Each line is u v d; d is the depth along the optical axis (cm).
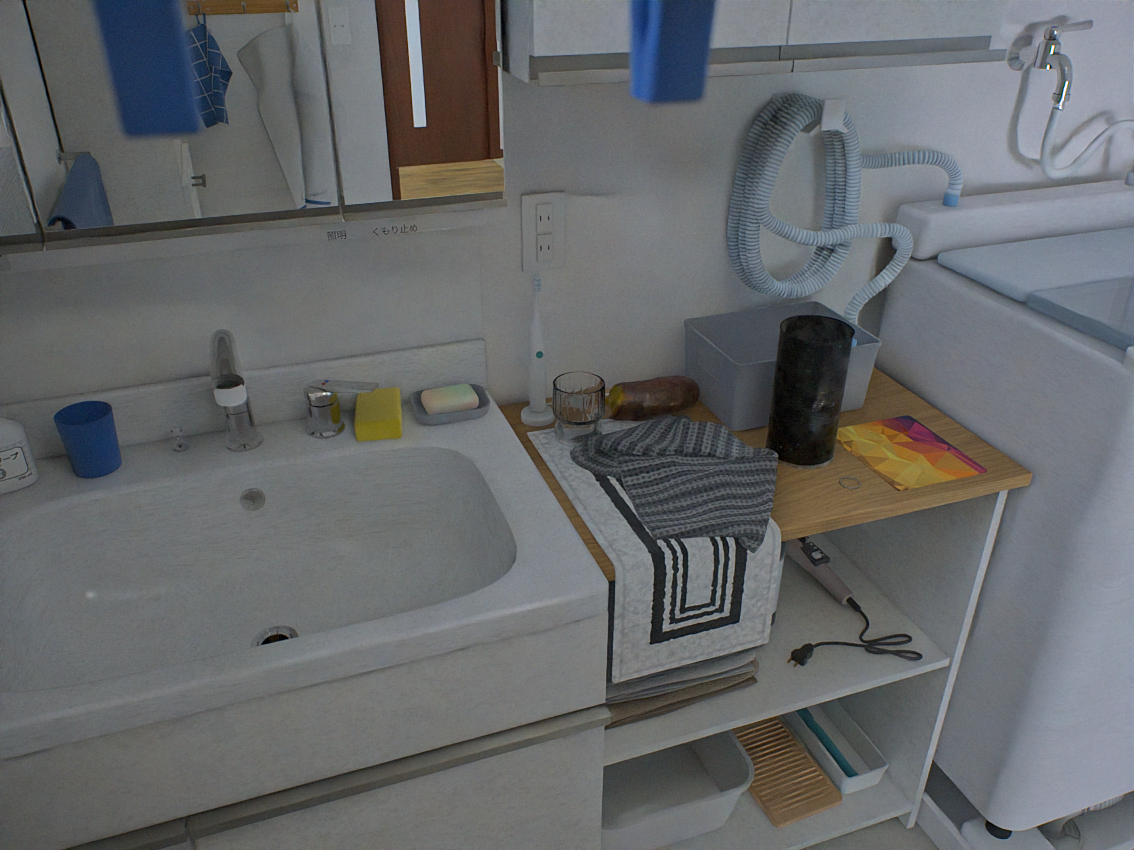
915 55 119.3
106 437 122.5
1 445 117.9
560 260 143.4
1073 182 172.5
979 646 152.5
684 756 180.6
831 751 176.9
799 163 150.6
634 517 123.0
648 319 154.6
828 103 132.5
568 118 134.1
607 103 135.0
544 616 103.1
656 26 16.4
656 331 156.2
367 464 132.0
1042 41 149.3
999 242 156.5
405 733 105.5
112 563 124.1
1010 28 152.4
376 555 133.7
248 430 130.2
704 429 134.5
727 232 150.0
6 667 104.6
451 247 136.6
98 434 121.4
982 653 152.1
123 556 124.5
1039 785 150.5
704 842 164.3
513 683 107.6
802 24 113.9
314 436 133.7
